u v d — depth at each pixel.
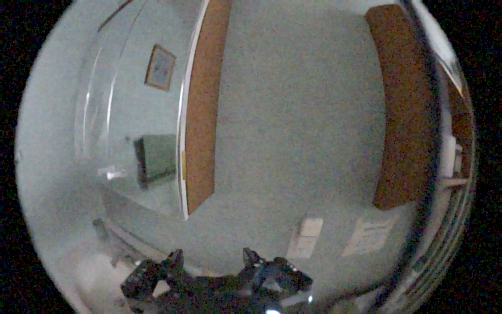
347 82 0.246
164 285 0.324
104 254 0.320
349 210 0.282
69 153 0.295
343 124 0.263
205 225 0.359
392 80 0.182
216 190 0.336
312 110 0.272
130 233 0.449
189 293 0.056
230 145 0.315
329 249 0.304
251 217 0.330
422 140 0.117
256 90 0.288
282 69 0.271
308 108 0.274
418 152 0.128
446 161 0.091
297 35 0.249
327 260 0.309
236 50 0.282
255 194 0.320
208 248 0.372
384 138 0.242
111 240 0.425
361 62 0.227
